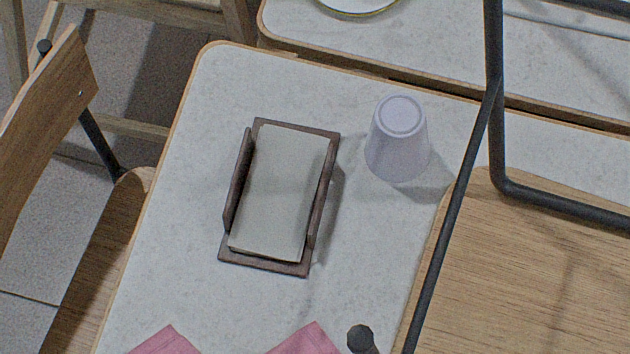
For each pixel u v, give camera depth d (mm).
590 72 1726
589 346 1572
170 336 1594
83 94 1829
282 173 1659
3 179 1706
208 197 1665
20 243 2445
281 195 1648
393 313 1604
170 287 1620
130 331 1600
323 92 1720
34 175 1797
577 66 1729
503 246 1622
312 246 1623
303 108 1711
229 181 1673
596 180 1667
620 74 1724
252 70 1734
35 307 2397
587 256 1616
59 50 1702
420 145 1613
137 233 1649
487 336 1579
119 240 1957
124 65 2585
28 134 1729
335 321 1601
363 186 1668
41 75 1691
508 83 1721
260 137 1679
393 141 1587
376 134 1601
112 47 2600
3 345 2371
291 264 1622
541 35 1748
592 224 1632
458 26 1755
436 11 1764
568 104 1708
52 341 1899
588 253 1617
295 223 1633
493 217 1637
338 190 1667
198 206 1661
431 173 1674
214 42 1752
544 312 1589
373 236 1642
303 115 1707
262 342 1592
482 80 1723
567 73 1725
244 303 1611
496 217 1637
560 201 1621
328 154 1631
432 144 1689
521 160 1679
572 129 1695
